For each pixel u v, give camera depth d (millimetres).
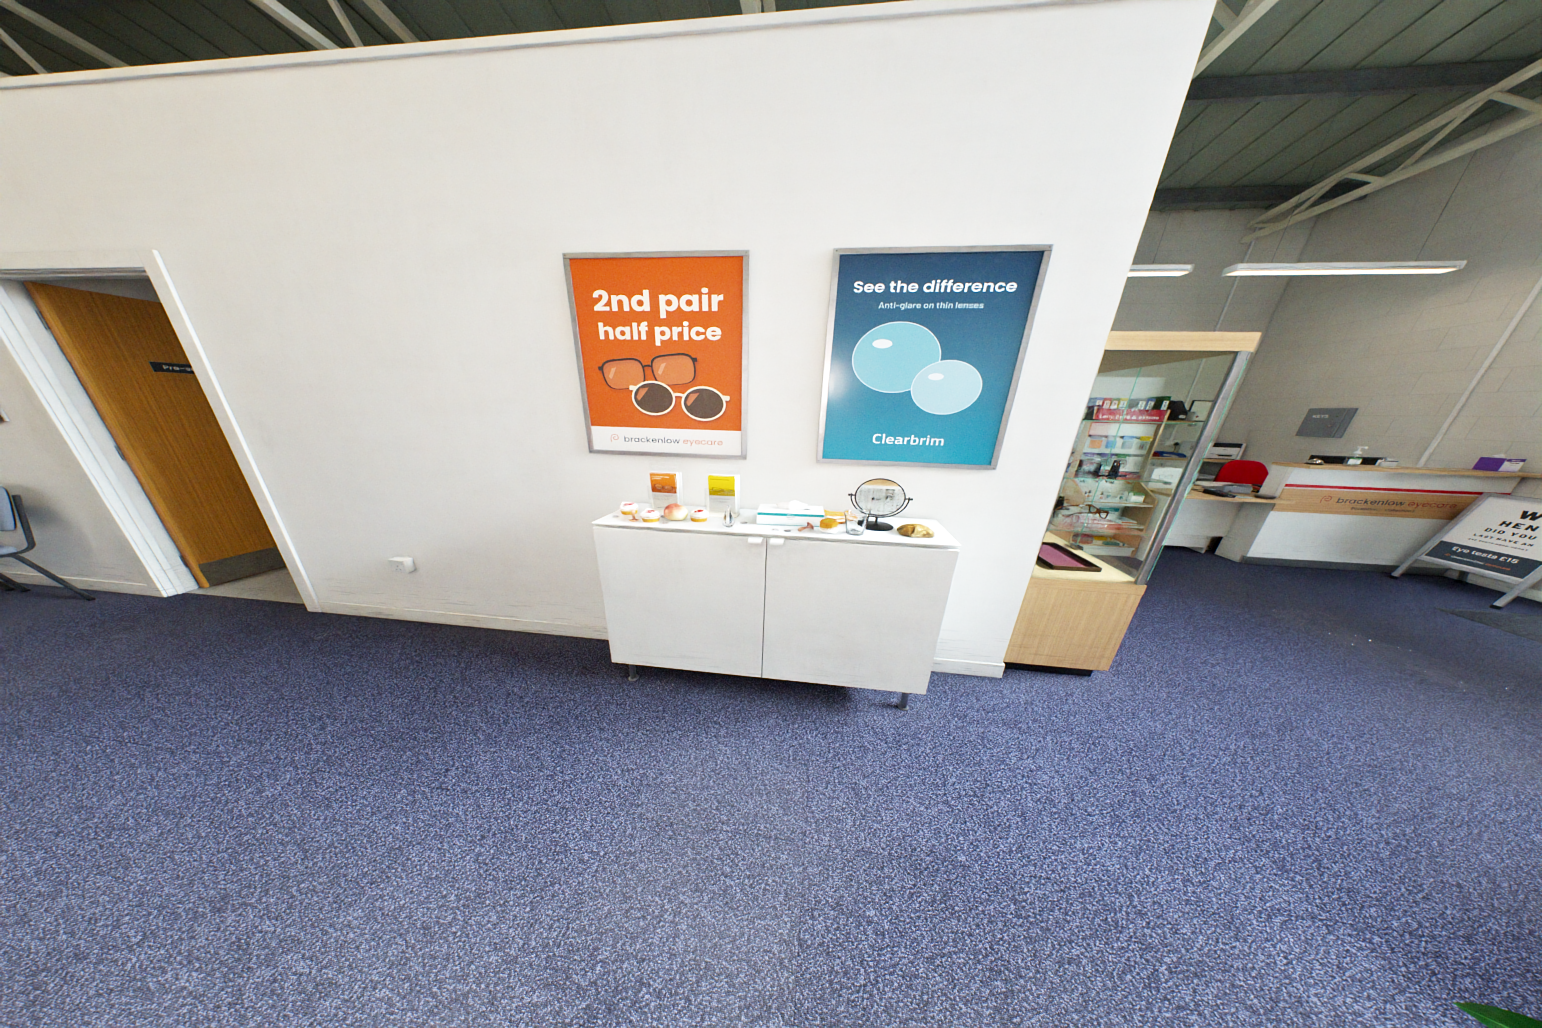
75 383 1847
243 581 2369
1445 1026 735
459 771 1189
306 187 1326
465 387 1515
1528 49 2476
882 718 1441
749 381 1377
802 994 753
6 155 1410
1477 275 2965
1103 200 1086
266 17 2587
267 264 1437
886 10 996
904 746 1322
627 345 1374
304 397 1617
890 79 1050
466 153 1233
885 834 1044
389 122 1228
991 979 780
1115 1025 725
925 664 1348
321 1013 714
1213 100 2763
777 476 1490
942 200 1130
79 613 1979
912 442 1375
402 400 1568
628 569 1356
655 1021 715
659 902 887
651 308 1321
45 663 1610
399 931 827
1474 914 907
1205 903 913
